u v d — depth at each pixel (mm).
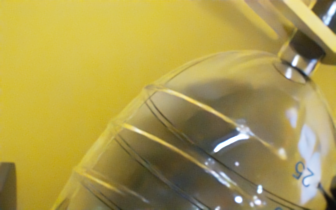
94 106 152
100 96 151
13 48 145
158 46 152
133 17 149
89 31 148
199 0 152
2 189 130
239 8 154
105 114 153
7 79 146
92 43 148
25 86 147
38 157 151
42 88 148
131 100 153
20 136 149
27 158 151
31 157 151
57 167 153
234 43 156
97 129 153
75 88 150
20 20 144
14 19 143
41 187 153
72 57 148
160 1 150
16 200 145
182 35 153
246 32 156
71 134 152
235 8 154
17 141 149
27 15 144
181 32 152
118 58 150
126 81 152
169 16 151
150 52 152
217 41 155
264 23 157
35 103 148
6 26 143
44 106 149
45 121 150
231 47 156
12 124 148
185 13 152
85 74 149
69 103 150
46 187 153
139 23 150
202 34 154
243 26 156
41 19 145
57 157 152
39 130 150
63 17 146
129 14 149
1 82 146
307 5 158
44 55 146
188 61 154
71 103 150
